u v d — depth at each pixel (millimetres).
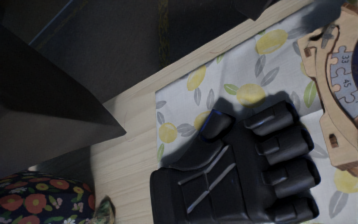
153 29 1931
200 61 353
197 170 272
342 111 176
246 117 287
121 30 2217
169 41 1779
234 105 300
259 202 227
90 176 445
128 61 2030
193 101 341
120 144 416
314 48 206
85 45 2578
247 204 232
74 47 2730
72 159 496
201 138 287
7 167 53
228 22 1492
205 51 352
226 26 1494
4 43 64
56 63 2922
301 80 259
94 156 452
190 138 328
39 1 3962
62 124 56
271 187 230
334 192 218
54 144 62
